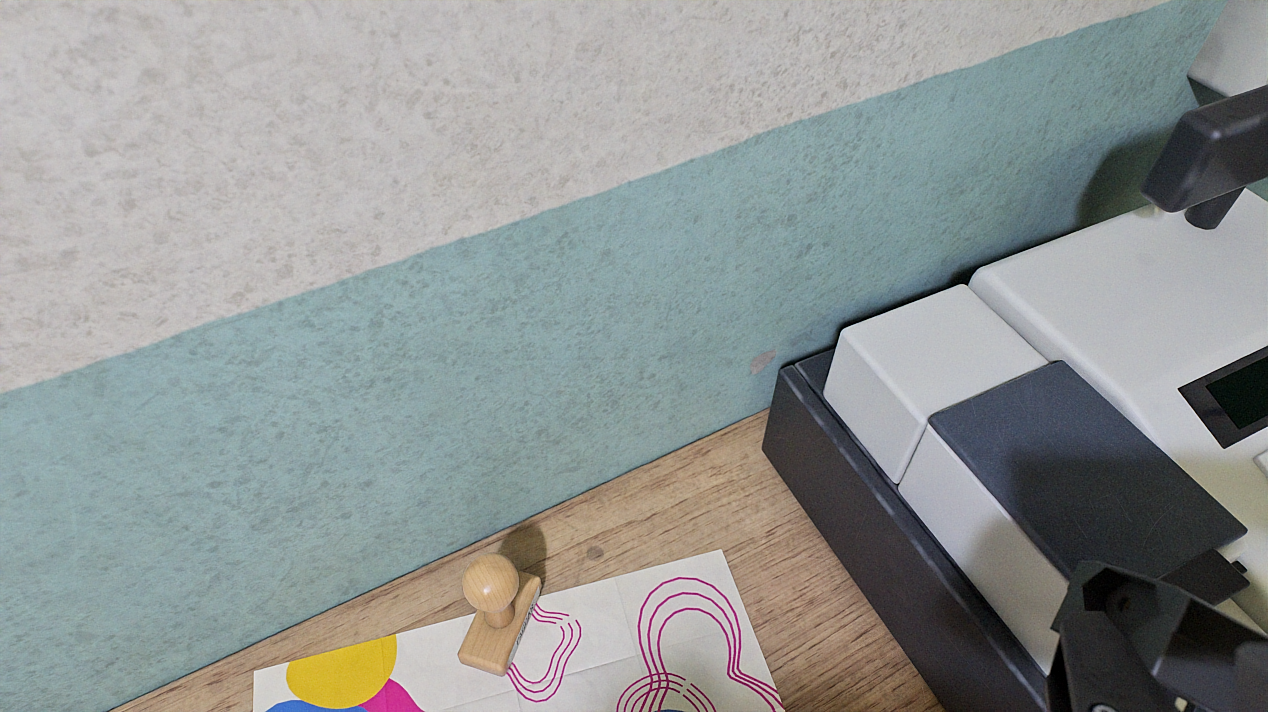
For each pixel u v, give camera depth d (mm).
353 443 422
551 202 377
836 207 491
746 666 488
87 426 336
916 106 463
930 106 469
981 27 444
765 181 442
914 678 485
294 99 286
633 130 372
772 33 374
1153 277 469
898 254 565
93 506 366
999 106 503
